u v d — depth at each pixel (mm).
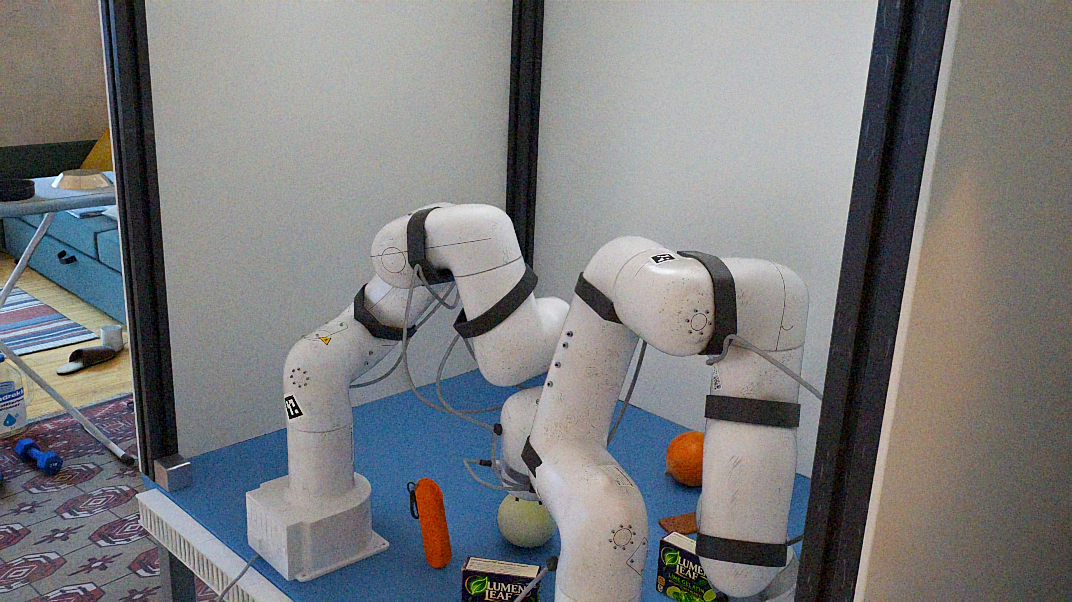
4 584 2563
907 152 541
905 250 552
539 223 1823
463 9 1641
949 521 694
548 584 1212
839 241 1400
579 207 1744
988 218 605
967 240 590
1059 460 863
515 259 1071
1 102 5446
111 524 2857
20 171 5252
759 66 1438
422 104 1630
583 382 957
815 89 1383
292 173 1489
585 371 954
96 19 5689
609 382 967
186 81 1339
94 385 3806
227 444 1525
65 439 3354
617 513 857
